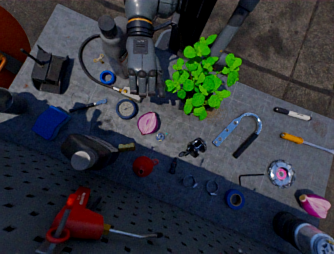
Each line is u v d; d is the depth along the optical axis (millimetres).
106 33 351
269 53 1598
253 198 543
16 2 1474
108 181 493
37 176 346
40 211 244
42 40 562
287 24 1654
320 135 591
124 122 545
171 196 524
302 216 547
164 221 376
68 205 185
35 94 536
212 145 557
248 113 565
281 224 515
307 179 565
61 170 429
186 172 538
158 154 539
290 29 1649
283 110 575
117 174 521
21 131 517
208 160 549
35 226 213
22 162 387
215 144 550
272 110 591
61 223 187
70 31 574
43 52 489
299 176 565
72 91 546
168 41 1256
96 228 221
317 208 506
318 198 502
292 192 555
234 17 712
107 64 568
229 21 733
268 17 1650
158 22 1555
